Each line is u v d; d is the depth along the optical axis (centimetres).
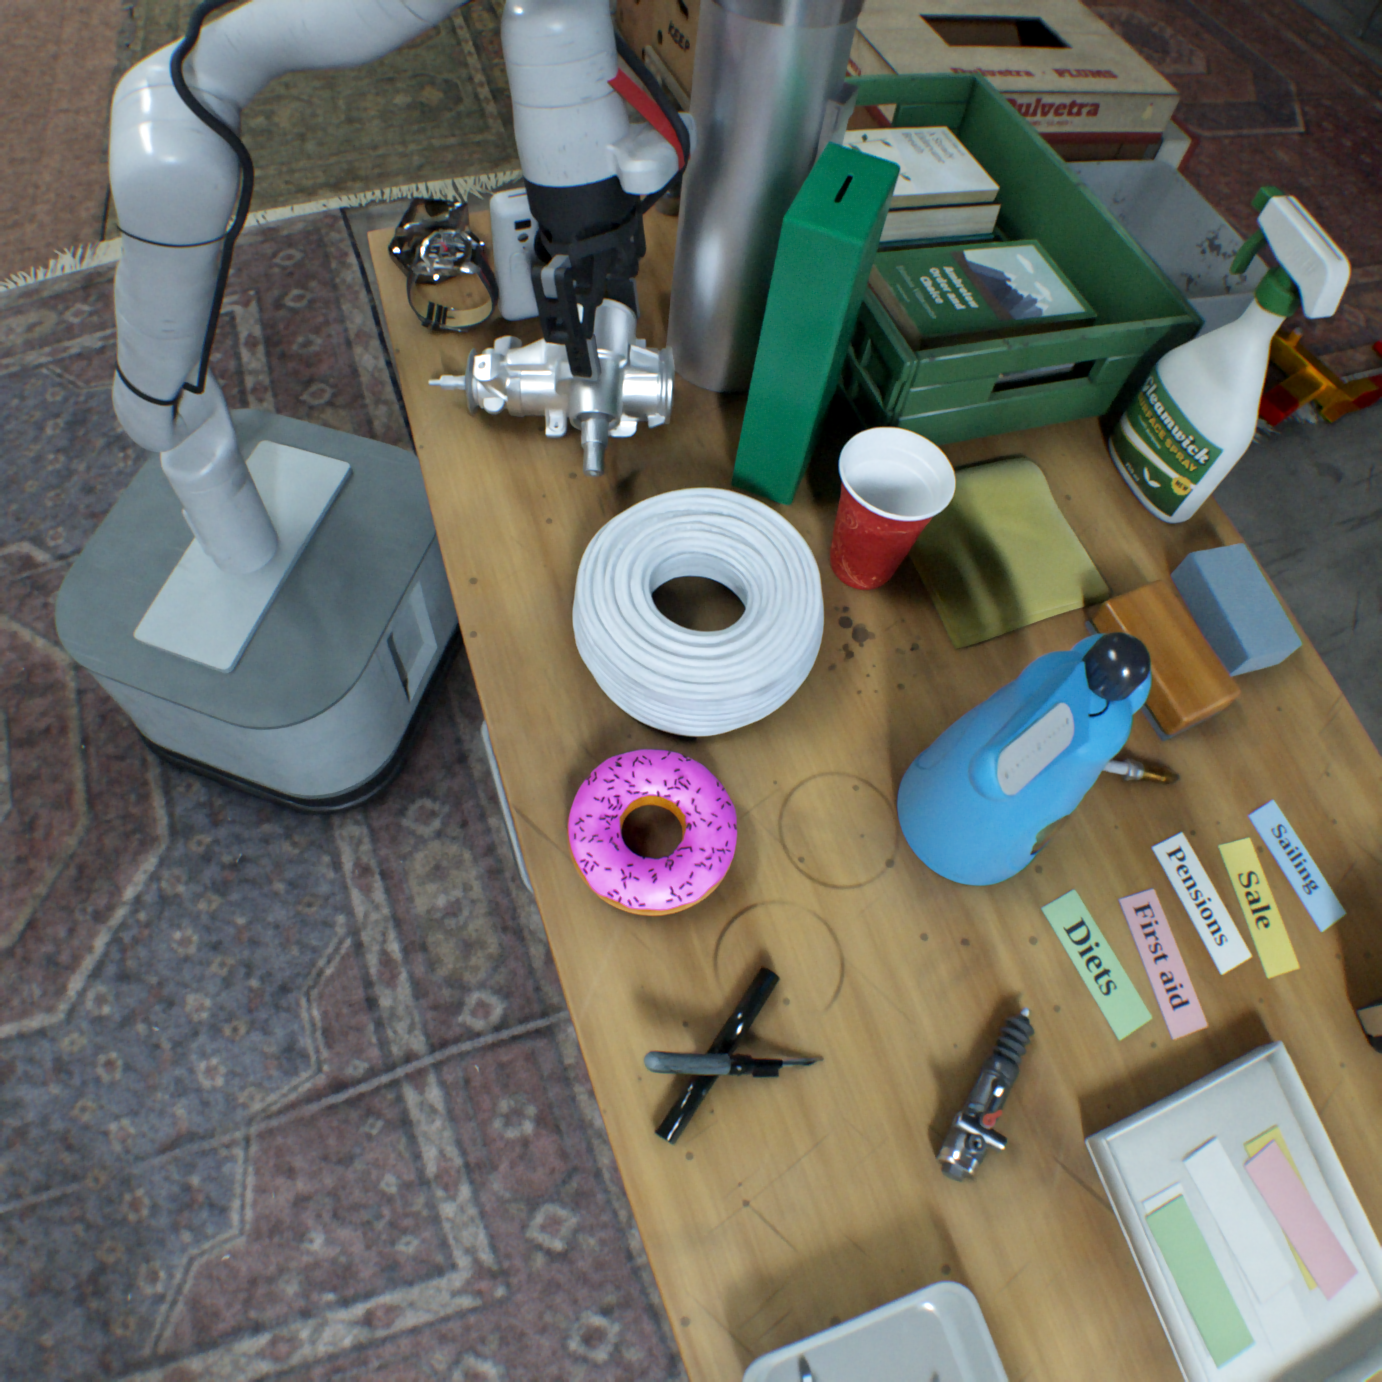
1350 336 216.9
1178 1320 46.1
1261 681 70.4
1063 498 77.4
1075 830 63.0
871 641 68.9
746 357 76.2
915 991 57.0
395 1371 101.8
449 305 82.3
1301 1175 52.1
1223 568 71.1
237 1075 117.2
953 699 67.2
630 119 229.3
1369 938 60.6
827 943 58.1
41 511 157.3
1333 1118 54.3
